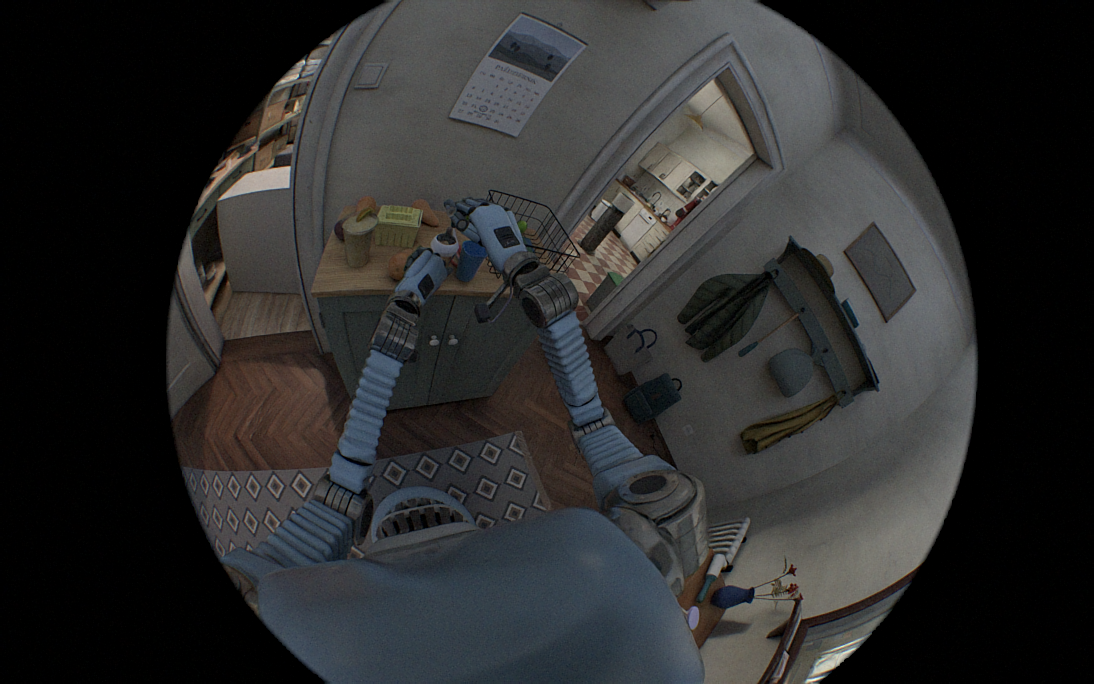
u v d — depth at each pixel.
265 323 0.690
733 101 0.578
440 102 0.373
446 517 0.466
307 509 0.142
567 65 0.374
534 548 0.098
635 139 0.701
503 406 1.487
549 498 1.324
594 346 2.292
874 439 0.726
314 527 0.125
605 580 0.073
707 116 2.533
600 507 0.205
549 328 0.365
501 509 1.139
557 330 0.371
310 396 0.804
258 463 0.427
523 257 0.353
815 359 1.056
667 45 0.294
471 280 0.634
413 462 1.016
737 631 0.387
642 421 2.021
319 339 0.852
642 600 0.067
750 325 1.322
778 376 1.253
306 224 0.420
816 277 0.992
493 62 0.306
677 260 1.620
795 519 0.847
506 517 1.128
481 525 1.035
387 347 0.295
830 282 0.833
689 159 3.579
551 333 0.371
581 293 2.654
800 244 1.109
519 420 1.498
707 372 1.791
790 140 0.685
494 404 1.459
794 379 1.159
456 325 0.724
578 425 0.471
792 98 0.376
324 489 0.199
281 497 0.457
